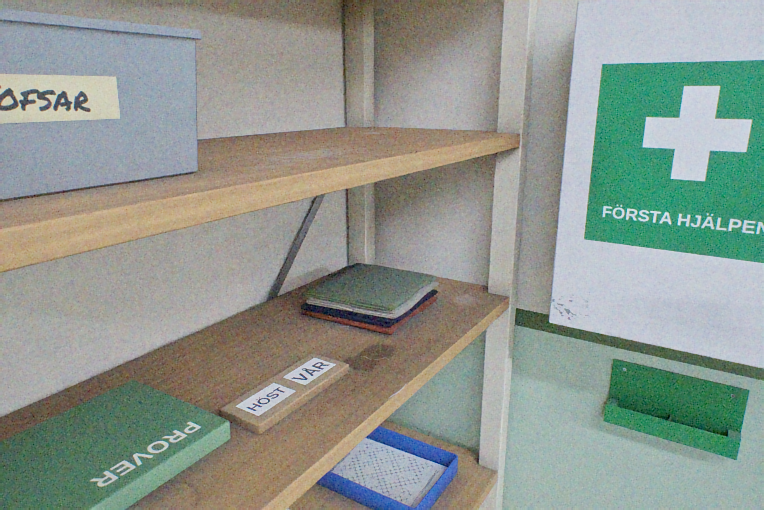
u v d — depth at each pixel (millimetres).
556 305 843
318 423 597
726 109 669
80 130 366
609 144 749
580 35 736
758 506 892
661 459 958
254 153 601
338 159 548
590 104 750
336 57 1022
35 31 332
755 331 709
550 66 903
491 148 794
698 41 668
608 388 978
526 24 846
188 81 429
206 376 696
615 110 735
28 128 339
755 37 638
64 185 365
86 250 309
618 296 790
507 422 1066
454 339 800
